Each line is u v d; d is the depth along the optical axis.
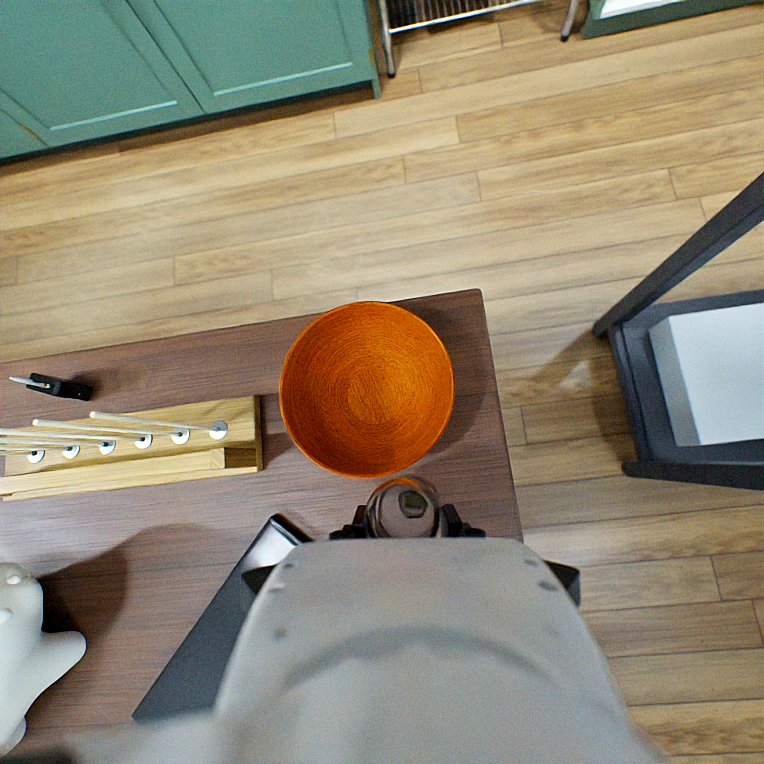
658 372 1.047
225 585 0.318
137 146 1.567
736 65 1.328
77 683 0.328
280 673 0.084
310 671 0.080
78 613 0.338
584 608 1.105
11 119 1.360
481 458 0.321
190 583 0.332
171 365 0.368
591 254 1.275
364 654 0.080
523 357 1.244
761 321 0.944
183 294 1.428
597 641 1.087
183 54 1.219
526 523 1.160
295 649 0.097
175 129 1.559
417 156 1.411
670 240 1.253
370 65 1.320
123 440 0.348
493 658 0.090
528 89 1.405
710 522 1.104
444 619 0.082
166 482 0.338
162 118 1.421
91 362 0.379
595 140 1.341
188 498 0.344
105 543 0.346
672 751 1.025
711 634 1.059
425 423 0.307
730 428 0.912
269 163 1.480
